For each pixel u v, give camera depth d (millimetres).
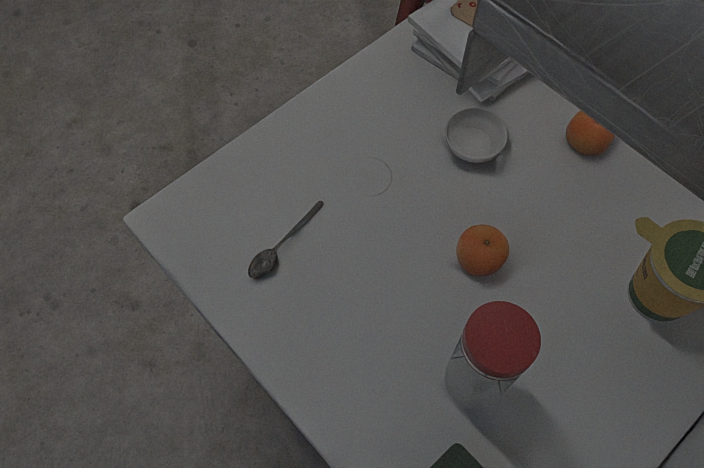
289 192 834
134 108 1823
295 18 1985
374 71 928
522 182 841
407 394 713
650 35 130
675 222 694
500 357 567
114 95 1845
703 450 615
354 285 774
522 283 775
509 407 707
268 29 1963
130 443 1400
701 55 127
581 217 817
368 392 714
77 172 1724
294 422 701
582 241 801
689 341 741
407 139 873
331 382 720
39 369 1476
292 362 730
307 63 1901
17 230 1643
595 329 748
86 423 1420
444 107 898
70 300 1554
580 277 779
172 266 785
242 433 1410
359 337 744
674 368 727
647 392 714
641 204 826
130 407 1436
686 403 709
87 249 1618
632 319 754
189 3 2014
